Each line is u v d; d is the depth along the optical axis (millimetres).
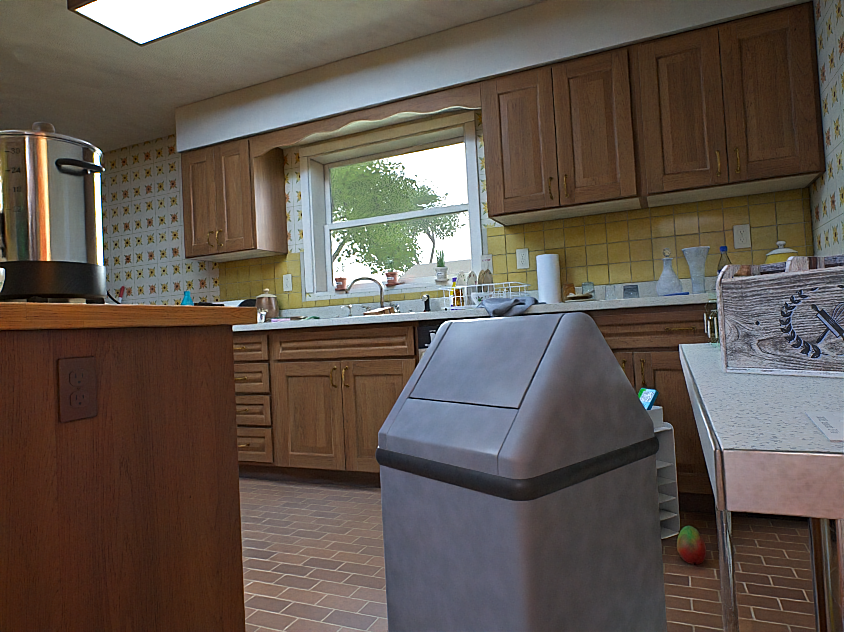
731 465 303
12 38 2835
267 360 3147
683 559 1834
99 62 3123
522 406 799
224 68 3270
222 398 1335
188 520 1221
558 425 789
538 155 2783
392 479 957
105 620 1034
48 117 3829
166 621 1154
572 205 2725
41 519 941
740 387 551
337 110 3245
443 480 848
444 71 2970
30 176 1081
